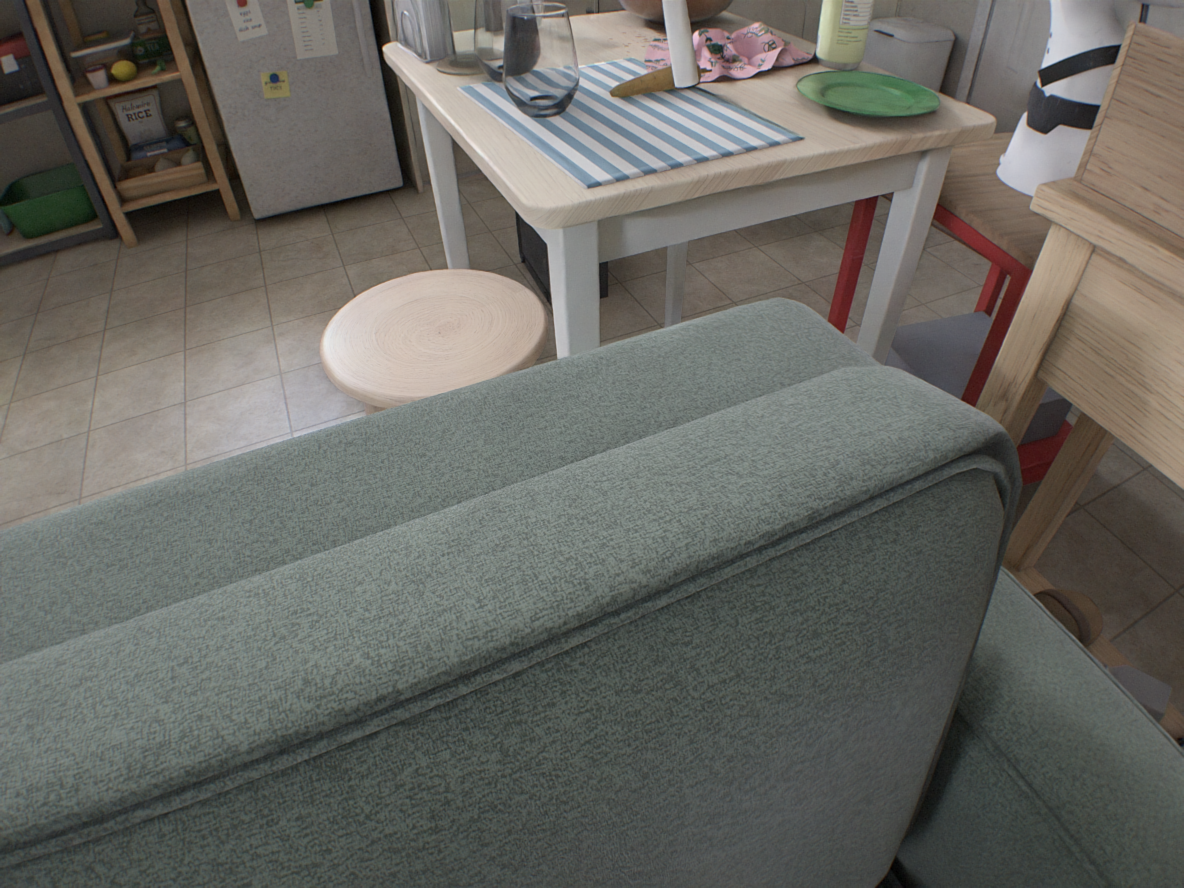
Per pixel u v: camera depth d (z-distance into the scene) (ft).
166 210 7.714
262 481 1.013
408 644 0.648
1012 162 3.186
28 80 6.052
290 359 5.498
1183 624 3.580
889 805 1.144
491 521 0.787
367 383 2.855
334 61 6.479
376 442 1.071
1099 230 1.513
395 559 0.749
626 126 2.417
